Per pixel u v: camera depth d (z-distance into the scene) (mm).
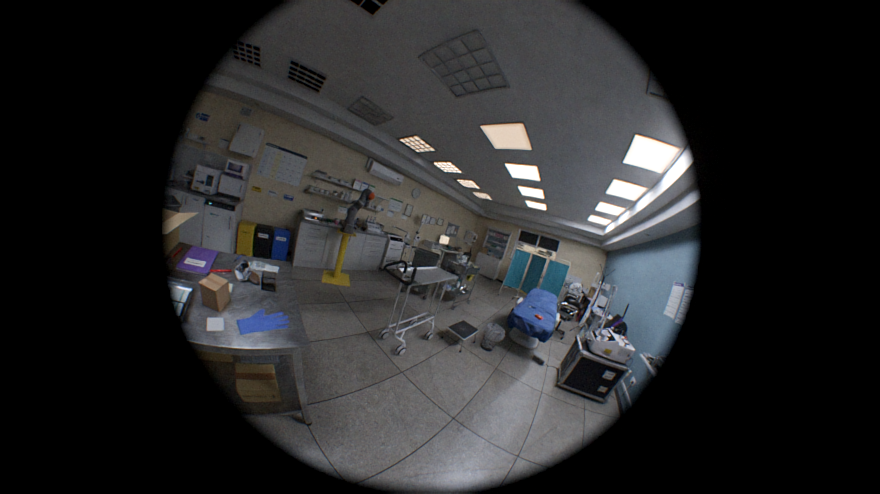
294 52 965
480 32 721
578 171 1920
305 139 2475
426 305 2946
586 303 3504
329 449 362
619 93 581
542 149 1884
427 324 2340
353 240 3194
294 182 2556
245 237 1846
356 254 3310
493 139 2134
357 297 2429
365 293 2643
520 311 2184
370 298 2548
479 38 759
